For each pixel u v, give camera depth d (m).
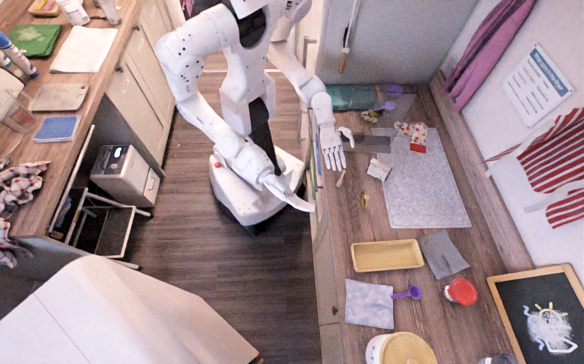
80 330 0.614
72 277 0.669
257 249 1.830
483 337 0.808
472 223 0.990
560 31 0.739
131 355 0.594
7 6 1.439
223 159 1.640
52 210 0.994
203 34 0.708
